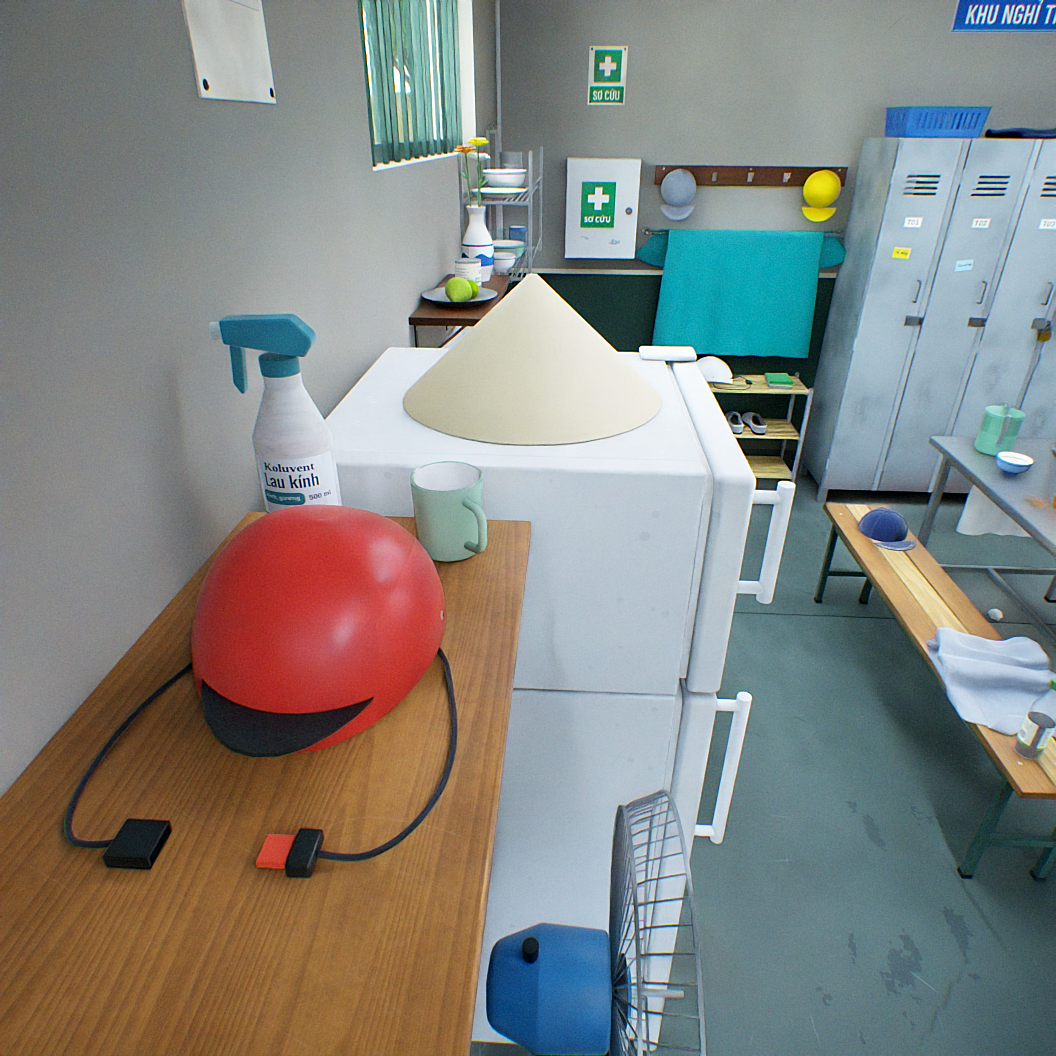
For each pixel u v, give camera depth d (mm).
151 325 679
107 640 629
